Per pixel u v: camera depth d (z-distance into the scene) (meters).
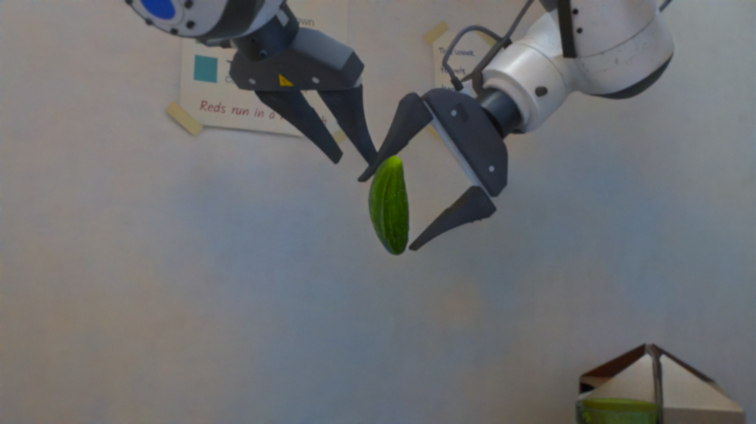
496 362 1.114
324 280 0.991
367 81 1.037
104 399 0.855
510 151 1.148
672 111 1.321
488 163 0.850
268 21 0.623
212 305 0.919
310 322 0.978
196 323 0.909
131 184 0.881
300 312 0.972
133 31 0.891
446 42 1.097
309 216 0.986
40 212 0.834
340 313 0.999
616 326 1.232
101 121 0.869
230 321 0.928
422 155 1.073
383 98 1.048
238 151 0.945
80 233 0.852
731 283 1.371
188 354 0.902
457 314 1.086
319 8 1.003
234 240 0.936
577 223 1.203
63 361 0.837
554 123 1.192
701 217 1.342
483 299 1.109
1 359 0.808
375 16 1.049
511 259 1.138
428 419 1.054
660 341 1.278
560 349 1.173
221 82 0.934
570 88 0.871
